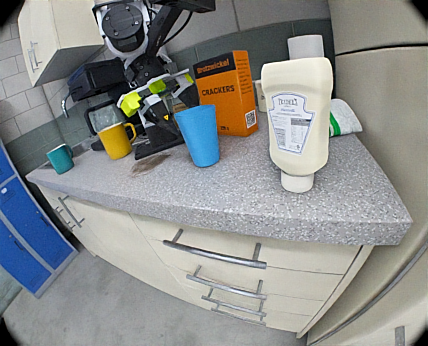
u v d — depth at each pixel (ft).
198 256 1.270
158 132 1.460
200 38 2.028
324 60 0.381
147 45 0.735
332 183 0.643
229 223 0.692
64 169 1.737
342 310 0.996
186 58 2.256
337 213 0.512
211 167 0.995
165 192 0.869
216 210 0.677
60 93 3.803
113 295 3.180
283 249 0.861
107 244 2.381
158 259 1.698
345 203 0.537
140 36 0.637
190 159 1.163
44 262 3.385
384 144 0.722
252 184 0.768
